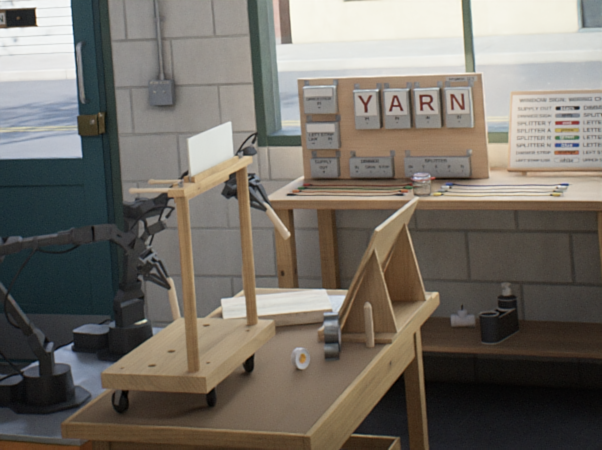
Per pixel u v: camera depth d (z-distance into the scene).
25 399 3.915
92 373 4.159
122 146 6.446
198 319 3.829
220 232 6.317
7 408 3.914
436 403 5.773
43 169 6.588
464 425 5.514
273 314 4.088
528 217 5.859
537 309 5.874
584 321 5.815
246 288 3.735
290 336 3.990
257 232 6.258
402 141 5.772
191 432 3.319
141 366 3.458
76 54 6.492
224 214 6.304
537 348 5.416
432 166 5.692
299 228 6.195
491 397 5.804
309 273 6.190
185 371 3.393
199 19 6.280
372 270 3.921
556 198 5.195
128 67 6.410
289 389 3.546
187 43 6.307
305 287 6.202
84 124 6.463
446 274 5.989
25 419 3.814
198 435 3.313
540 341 5.499
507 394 5.827
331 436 3.540
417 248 6.023
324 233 6.048
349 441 4.318
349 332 3.946
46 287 6.638
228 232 6.304
